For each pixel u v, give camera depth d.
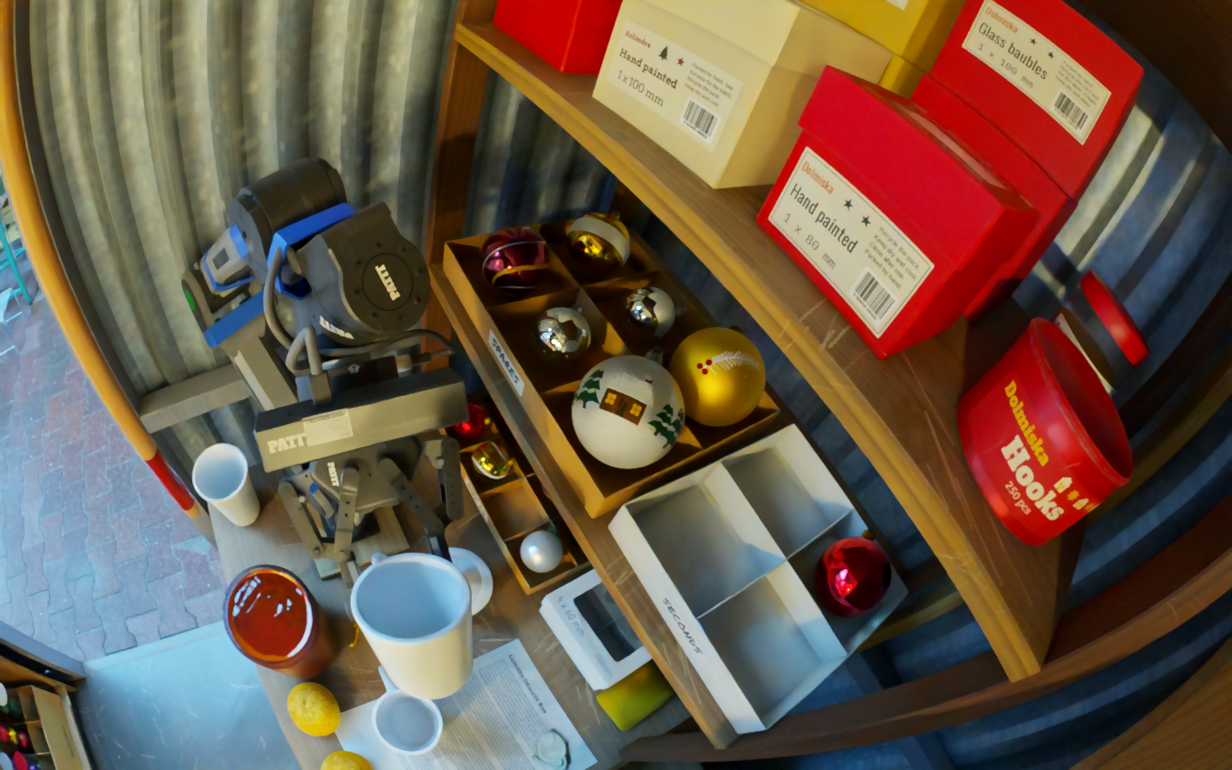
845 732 0.246
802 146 0.216
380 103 0.499
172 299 0.503
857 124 0.184
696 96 0.248
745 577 0.464
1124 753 0.067
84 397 1.398
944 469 0.185
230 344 0.498
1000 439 0.173
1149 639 0.087
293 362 0.262
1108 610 0.119
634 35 0.261
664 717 0.652
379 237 0.271
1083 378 0.166
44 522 1.050
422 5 0.418
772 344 0.689
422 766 0.529
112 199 0.342
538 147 0.683
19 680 0.543
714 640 0.419
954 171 0.154
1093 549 0.350
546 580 0.738
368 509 0.342
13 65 0.091
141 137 0.331
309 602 0.499
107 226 0.364
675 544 0.468
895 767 0.630
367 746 0.523
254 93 0.393
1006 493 0.170
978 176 0.155
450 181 0.530
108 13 0.195
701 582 0.451
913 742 0.549
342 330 0.280
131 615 1.069
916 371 0.220
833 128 0.195
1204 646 0.173
